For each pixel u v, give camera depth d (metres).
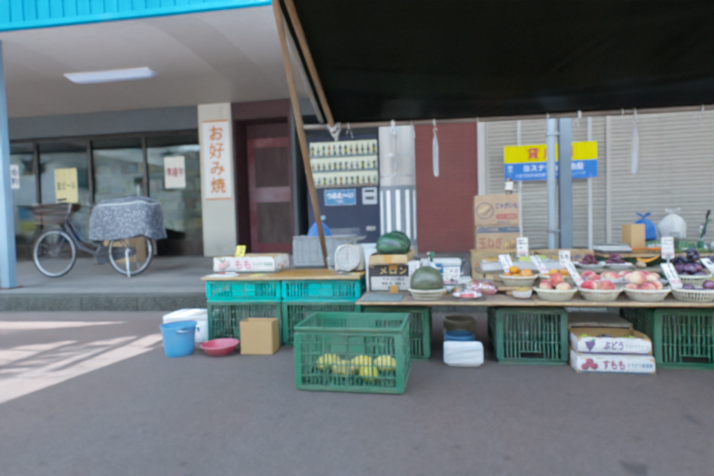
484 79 3.525
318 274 3.026
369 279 2.835
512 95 3.653
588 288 2.403
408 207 4.417
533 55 3.289
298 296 3.004
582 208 6.841
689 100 3.734
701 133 6.543
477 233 4.410
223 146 7.706
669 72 3.399
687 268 2.499
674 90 3.604
